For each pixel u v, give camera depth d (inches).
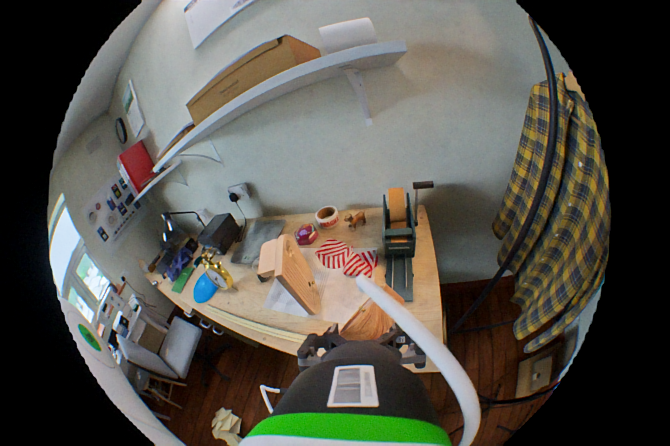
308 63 9.62
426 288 17.14
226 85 12.03
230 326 19.76
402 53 8.40
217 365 42.43
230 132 27.30
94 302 22.42
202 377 35.71
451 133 19.37
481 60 11.20
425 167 23.84
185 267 40.85
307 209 35.31
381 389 2.24
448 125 18.84
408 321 2.24
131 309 32.08
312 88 20.39
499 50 8.67
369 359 3.34
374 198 29.89
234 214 42.70
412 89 17.44
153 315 44.41
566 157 5.83
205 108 13.70
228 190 35.37
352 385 2.40
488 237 28.06
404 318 2.31
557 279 6.90
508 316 29.15
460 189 24.14
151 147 33.87
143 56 14.38
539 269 10.79
